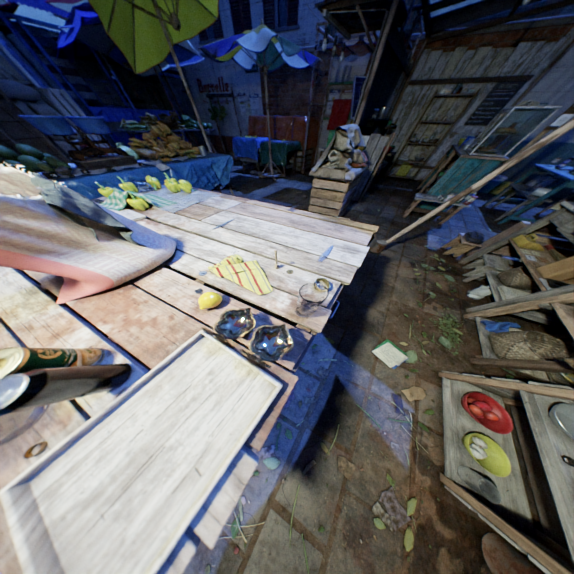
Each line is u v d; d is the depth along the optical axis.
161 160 1.905
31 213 0.292
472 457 0.671
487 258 1.388
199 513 0.204
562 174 1.852
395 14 1.440
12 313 0.401
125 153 1.675
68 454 0.233
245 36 1.990
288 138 3.813
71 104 2.110
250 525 0.567
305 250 0.618
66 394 0.219
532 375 0.856
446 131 3.092
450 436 0.714
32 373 0.200
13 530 0.180
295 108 3.800
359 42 2.372
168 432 0.251
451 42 2.391
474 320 1.135
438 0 1.770
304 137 3.649
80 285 0.427
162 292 0.458
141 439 0.245
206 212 0.848
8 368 0.220
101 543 0.185
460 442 0.702
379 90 2.085
